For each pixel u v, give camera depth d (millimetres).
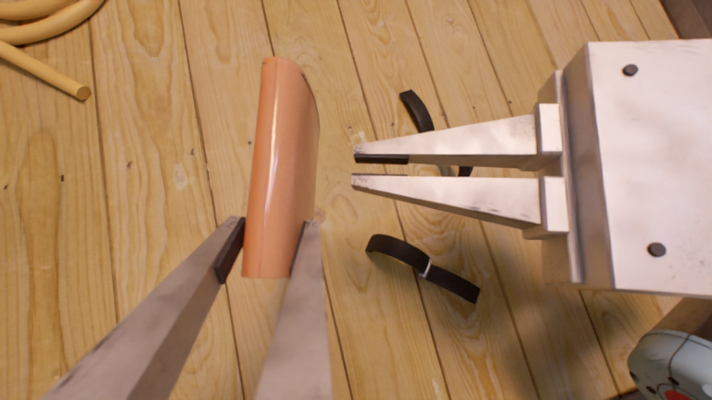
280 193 128
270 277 120
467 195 156
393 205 366
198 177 337
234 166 347
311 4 415
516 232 383
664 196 125
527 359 348
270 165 128
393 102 399
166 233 319
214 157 345
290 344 88
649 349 176
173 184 332
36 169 314
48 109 329
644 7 521
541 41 465
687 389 161
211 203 333
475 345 342
